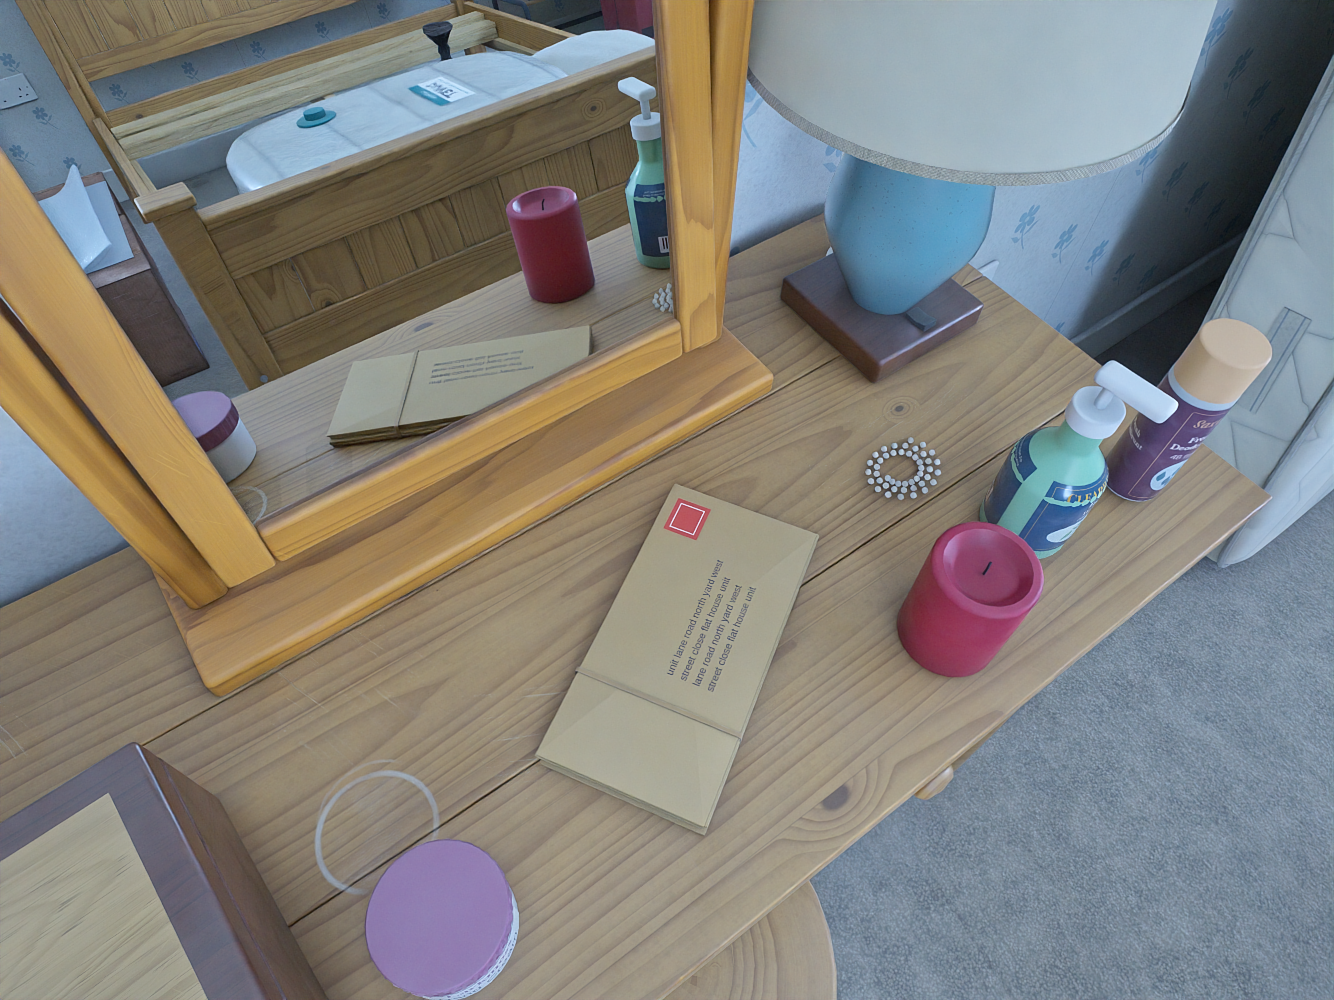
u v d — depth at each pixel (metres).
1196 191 1.499
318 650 0.586
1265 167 1.631
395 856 0.519
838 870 1.227
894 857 1.239
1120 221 1.386
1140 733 1.348
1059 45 0.445
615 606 0.594
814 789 0.543
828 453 0.688
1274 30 1.231
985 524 0.547
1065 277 1.413
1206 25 0.491
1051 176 0.496
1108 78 0.463
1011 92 0.462
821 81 0.499
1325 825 1.278
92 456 0.448
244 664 0.557
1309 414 1.161
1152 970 1.167
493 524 0.619
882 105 0.485
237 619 0.573
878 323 0.732
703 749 0.542
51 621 0.593
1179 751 1.334
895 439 0.697
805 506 0.660
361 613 0.591
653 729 0.548
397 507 0.624
